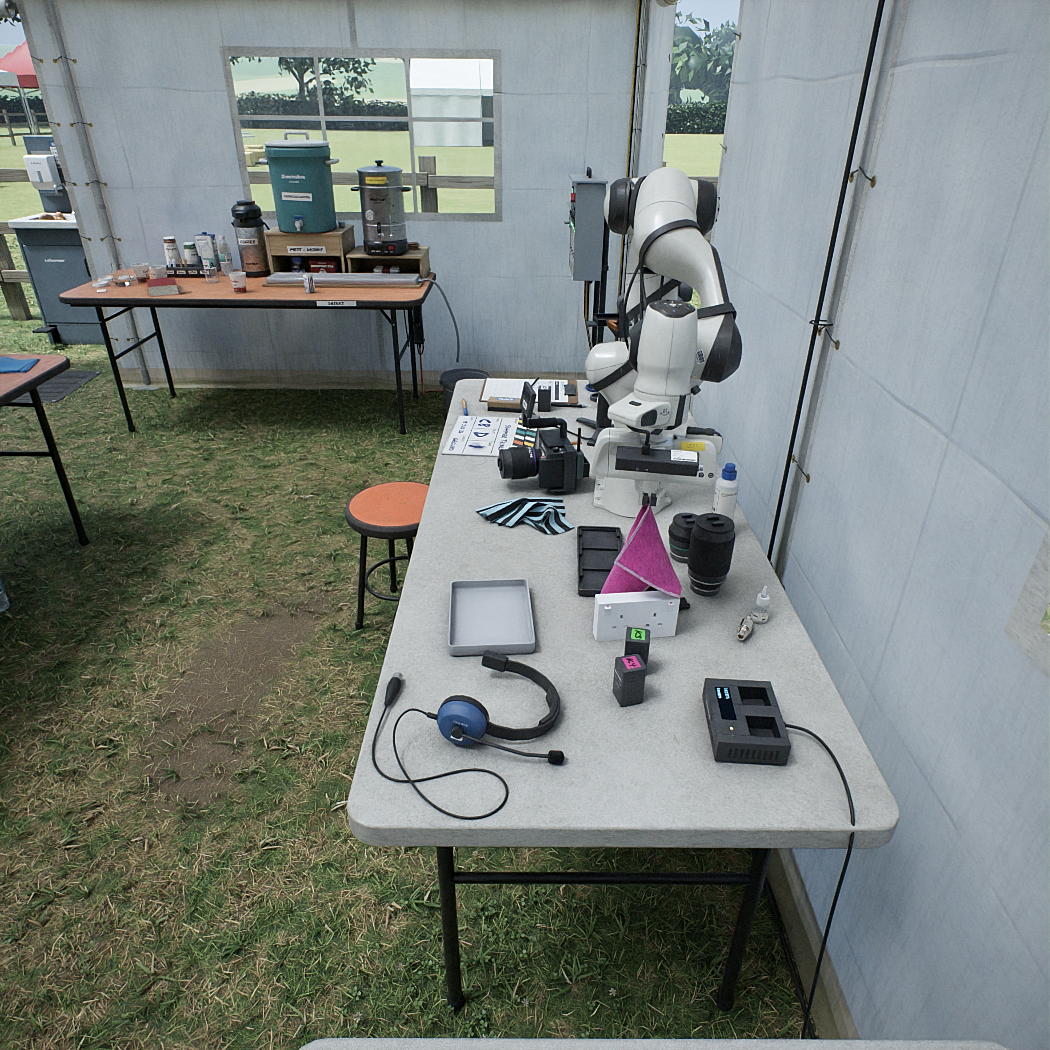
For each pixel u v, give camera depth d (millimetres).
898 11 1196
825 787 1029
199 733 2093
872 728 1272
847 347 1386
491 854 1764
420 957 1549
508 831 972
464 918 1624
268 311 4411
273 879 1701
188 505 3277
